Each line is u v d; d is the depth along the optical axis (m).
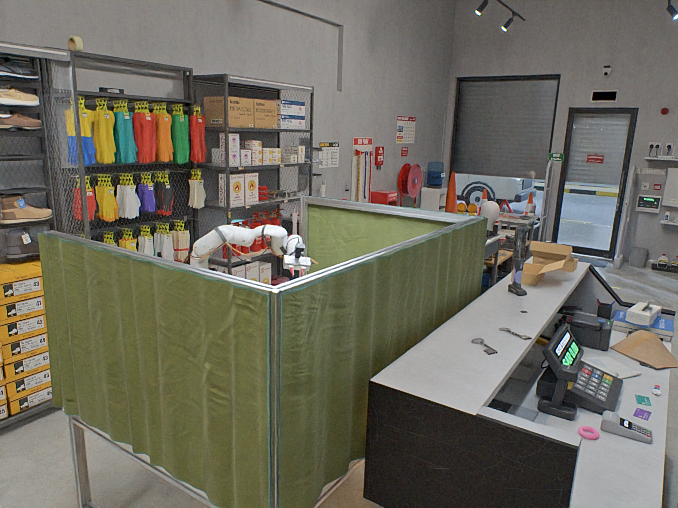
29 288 3.049
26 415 3.112
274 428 1.400
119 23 3.775
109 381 1.804
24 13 3.240
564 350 2.207
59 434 3.073
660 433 1.929
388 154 7.413
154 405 1.688
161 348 1.587
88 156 3.350
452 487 1.522
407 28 7.298
